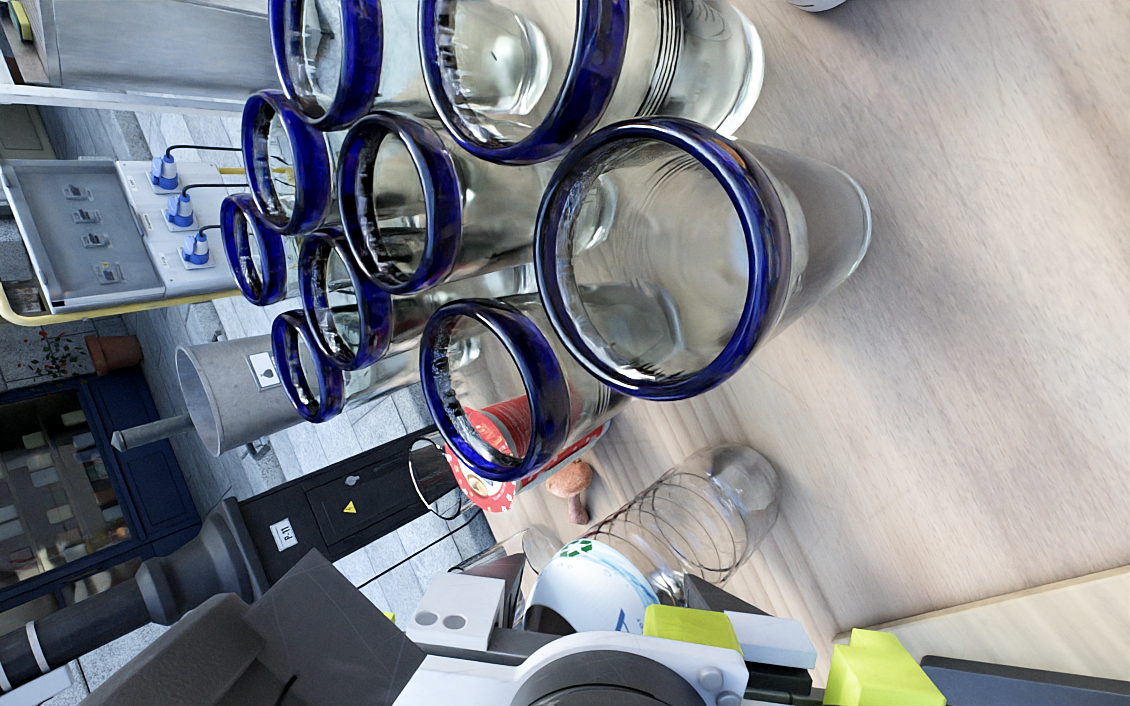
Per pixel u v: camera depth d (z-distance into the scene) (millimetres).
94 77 1732
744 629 153
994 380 230
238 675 50
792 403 295
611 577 210
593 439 383
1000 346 225
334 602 63
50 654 1138
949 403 243
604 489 418
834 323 269
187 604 1306
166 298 1636
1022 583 242
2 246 3608
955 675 256
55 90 1662
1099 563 222
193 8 1661
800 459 300
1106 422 209
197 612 53
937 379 244
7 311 1382
